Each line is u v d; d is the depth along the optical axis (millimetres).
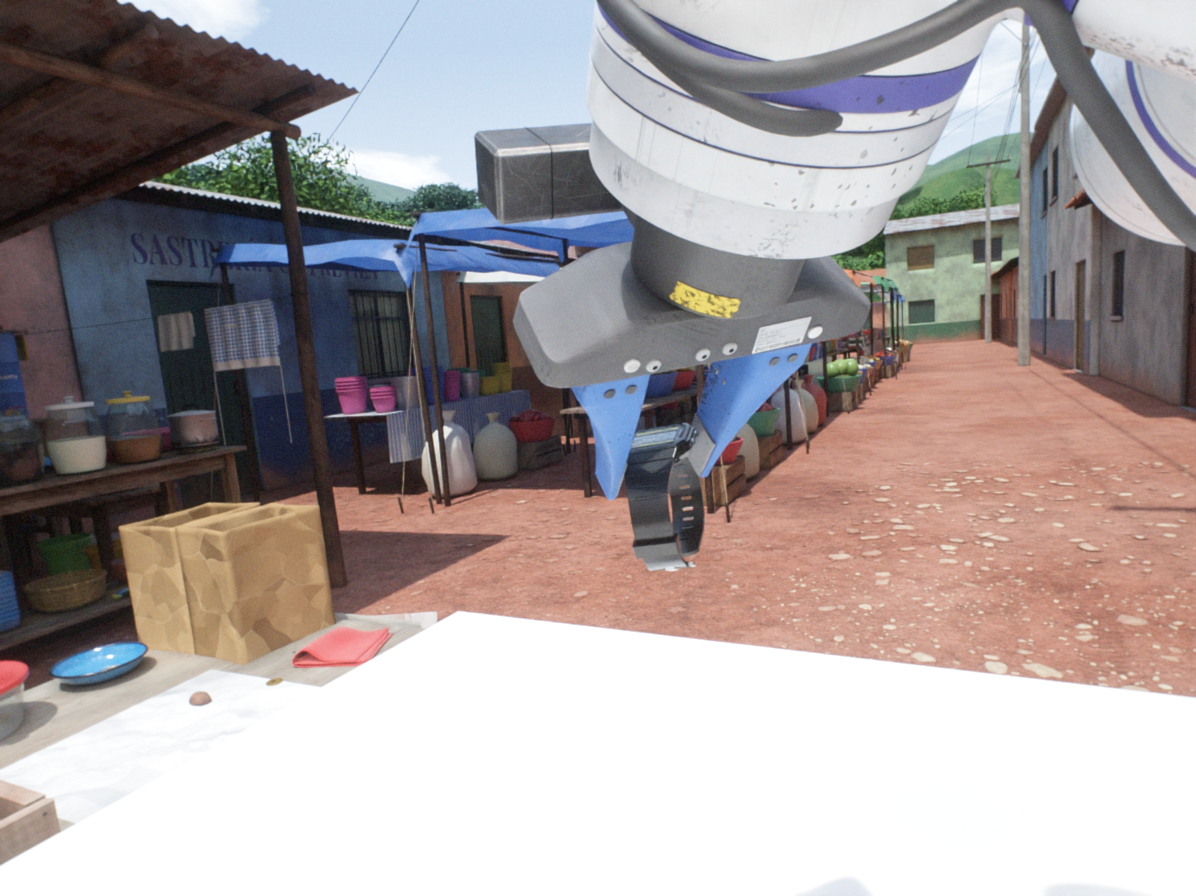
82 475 3294
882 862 551
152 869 610
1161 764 640
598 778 687
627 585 3719
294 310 3870
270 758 770
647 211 204
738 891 534
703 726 764
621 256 257
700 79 155
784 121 164
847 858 558
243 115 3548
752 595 3433
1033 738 695
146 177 4473
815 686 830
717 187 185
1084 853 544
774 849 574
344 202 23150
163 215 6575
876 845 569
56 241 5786
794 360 294
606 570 3989
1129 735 687
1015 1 137
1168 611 2890
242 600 1207
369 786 704
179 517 1383
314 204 22516
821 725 748
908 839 573
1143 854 538
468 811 653
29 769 927
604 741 750
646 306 241
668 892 538
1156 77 184
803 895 525
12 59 2691
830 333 278
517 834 617
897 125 175
